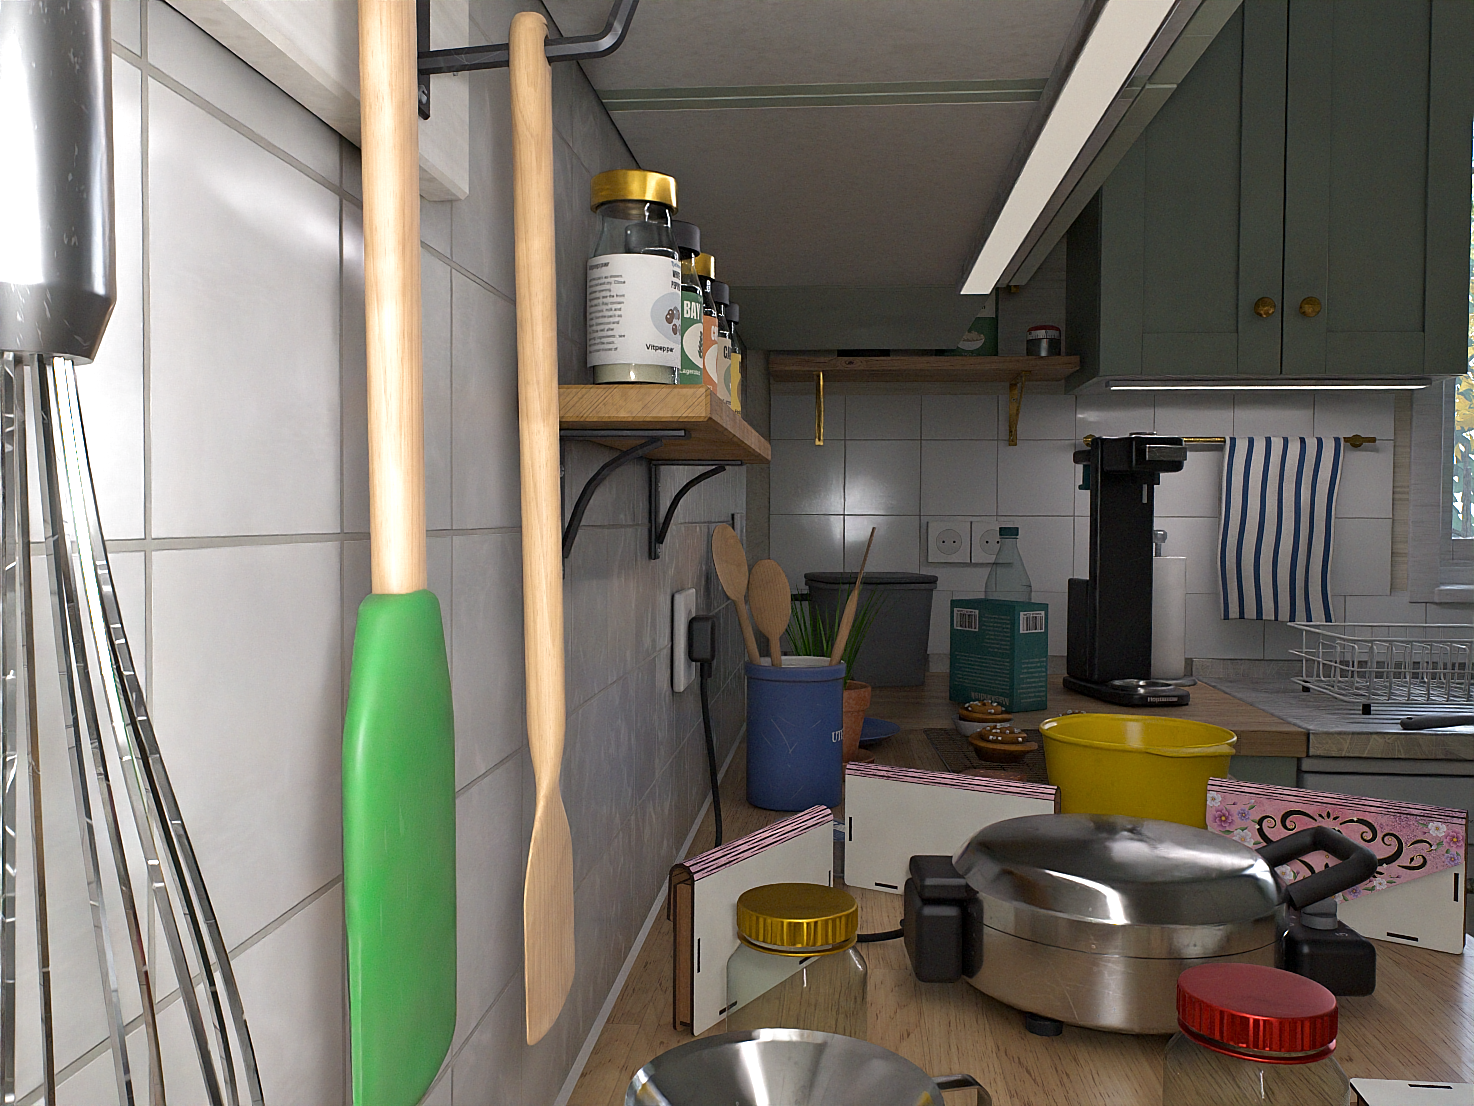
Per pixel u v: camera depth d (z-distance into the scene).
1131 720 1.198
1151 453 1.985
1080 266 2.257
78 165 0.133
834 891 0.657
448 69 0.364
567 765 0.654
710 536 1.330
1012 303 2.420
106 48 0.138
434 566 0.440
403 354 0.245
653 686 0.944
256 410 0.306
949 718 1.881
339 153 0.355
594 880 0.727
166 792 0.144
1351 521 2.365
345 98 0.321
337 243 0.354
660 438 0.603
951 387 2.435
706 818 1.248
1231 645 2.392
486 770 0.506
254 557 0.306
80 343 0.136
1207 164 2.067
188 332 0.274
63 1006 0.232
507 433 0.532
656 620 0.956
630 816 0.848
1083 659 2.164
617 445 0.735
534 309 0.358
